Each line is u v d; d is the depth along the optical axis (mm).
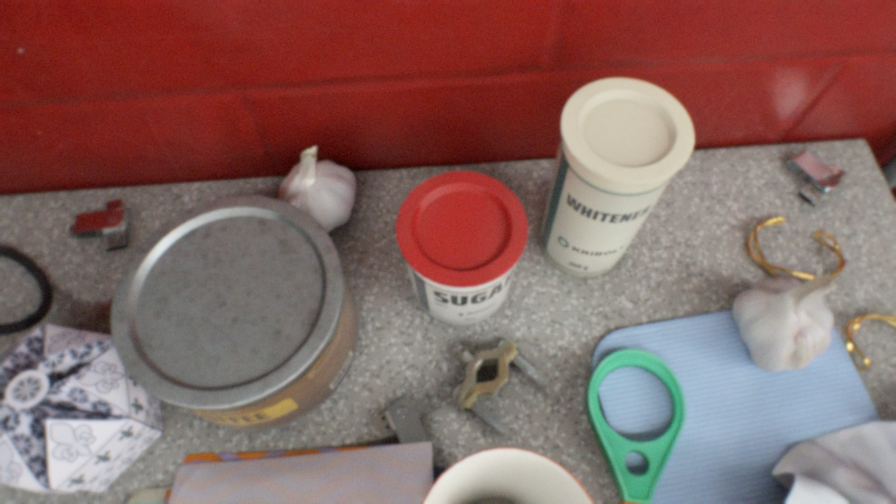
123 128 394
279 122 400
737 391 369
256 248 345
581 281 409
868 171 449
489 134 429
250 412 323
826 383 371
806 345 341
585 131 313
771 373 374
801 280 408
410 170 452
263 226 351
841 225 428
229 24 324
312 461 349
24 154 409
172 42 332
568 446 359
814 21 353
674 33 354
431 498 247
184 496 337
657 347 383
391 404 371
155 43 332
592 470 353
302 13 322
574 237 364
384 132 418
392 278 411
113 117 383
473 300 351
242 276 337
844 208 434
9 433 301
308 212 390
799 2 339
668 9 338
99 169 431
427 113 403
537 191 443
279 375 306
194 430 365
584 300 403
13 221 435
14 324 342
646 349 382
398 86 378
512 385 376
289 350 316
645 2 332
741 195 440
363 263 417
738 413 363
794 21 352
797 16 349
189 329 322
